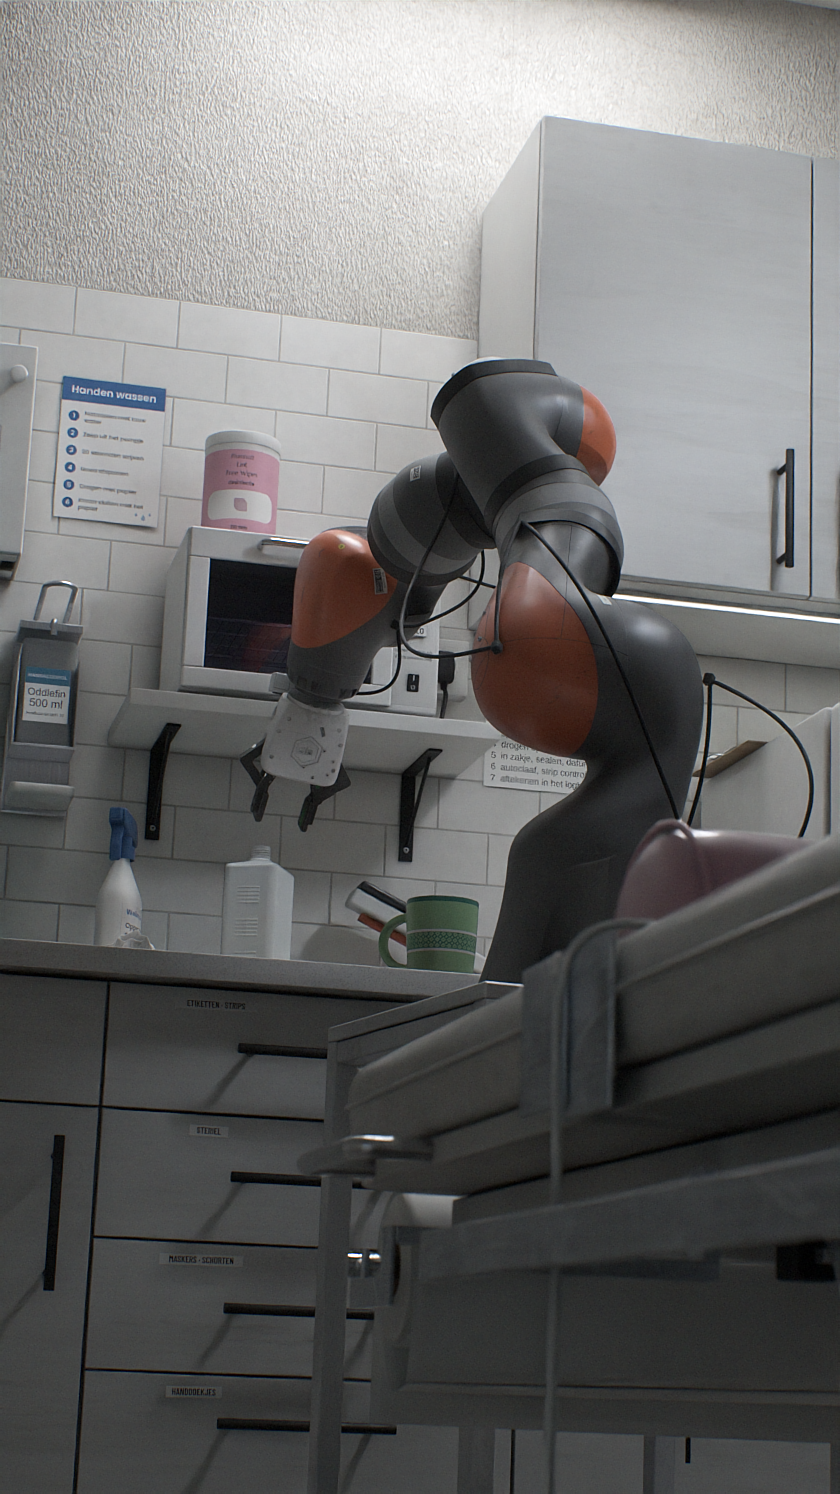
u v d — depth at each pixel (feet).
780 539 11.577
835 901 3.119
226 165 12.514
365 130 12.737
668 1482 8.896
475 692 8.663
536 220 11.712
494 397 9.393
